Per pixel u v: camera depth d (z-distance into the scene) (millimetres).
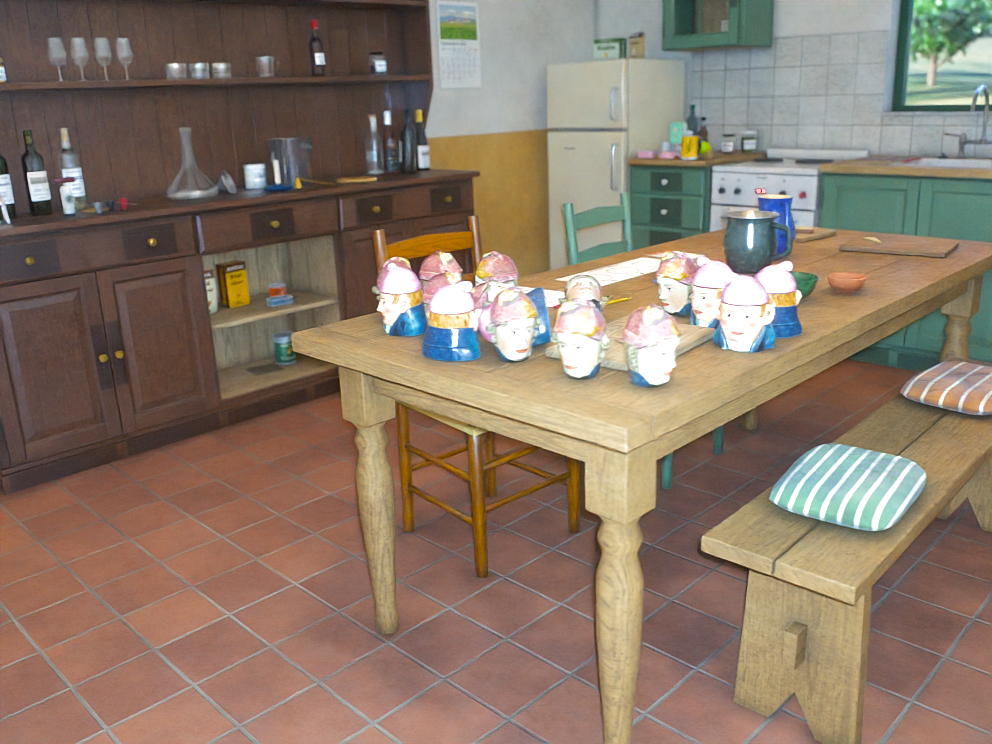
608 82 4640
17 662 2027
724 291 1625
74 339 3009
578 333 1442
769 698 1747
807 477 1671
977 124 3988
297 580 2352
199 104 3619
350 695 1882
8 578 2405
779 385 1781
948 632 2010
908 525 1593
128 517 2752
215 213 3303
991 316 3588
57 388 2997
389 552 2031
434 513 2709
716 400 1450
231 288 3715
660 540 2491
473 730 1763
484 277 1939
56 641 2107
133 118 3435
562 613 2157
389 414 1940
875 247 2539
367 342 1786
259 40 3756
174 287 3237
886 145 4303
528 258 5308
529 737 1737
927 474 1799
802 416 3389
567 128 4916
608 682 1558
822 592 1444
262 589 2313
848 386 3709
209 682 1939
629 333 1422
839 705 1637
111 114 3371
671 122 4841
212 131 3683
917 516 1625
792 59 4533
